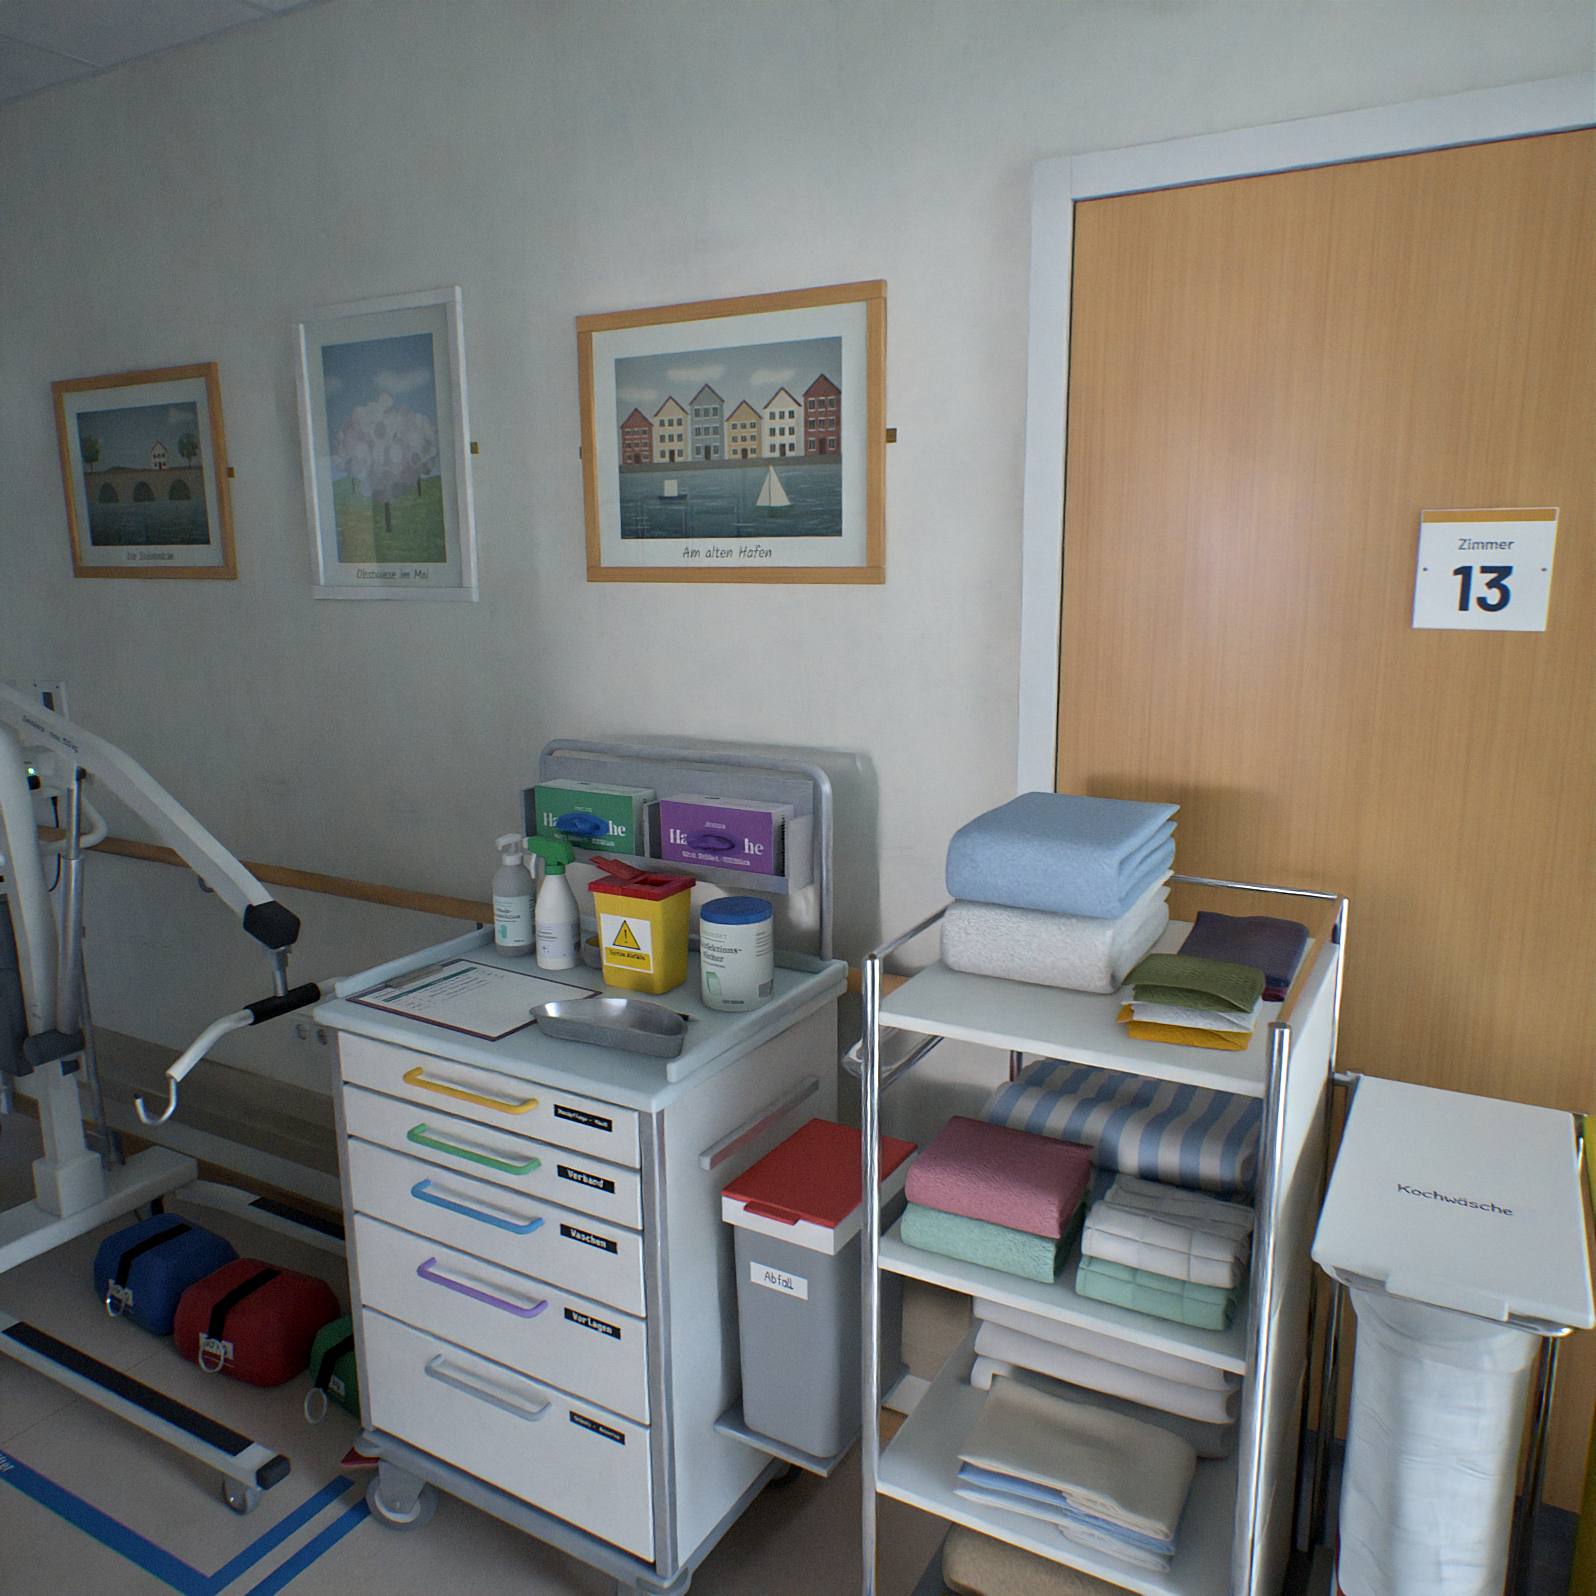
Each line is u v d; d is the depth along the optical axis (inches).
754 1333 68.64
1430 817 65.19
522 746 96.66
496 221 89.14
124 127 106.73
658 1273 64.78
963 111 71.53
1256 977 52.19
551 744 87.36
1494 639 62.33
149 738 120.13
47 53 102.43
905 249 74.64
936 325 74.52
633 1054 67.36
